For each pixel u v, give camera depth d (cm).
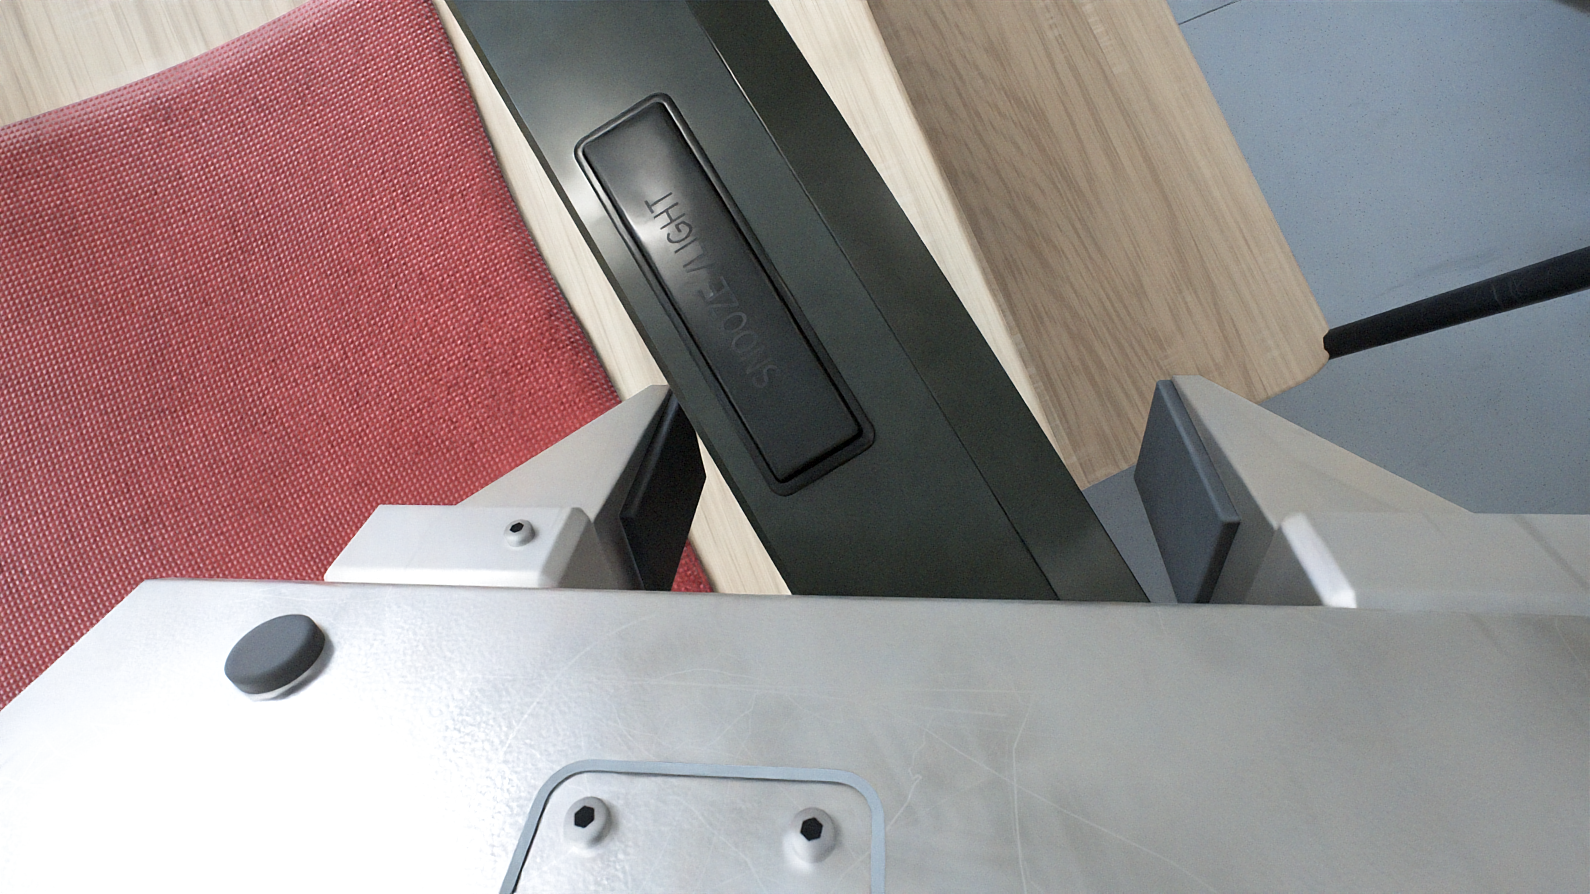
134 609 6.0
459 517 7.6
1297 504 7.2
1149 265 49.3
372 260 19.6
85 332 19.5
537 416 19.3
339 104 19.9
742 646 5.1
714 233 8.6
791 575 8.5
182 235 19.7
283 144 19.8
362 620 5.7
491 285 19.6
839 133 9.0
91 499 19.2
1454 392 93.9
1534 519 6.2
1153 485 9.8
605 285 19.8
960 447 8.5
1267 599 6.9
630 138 8.8
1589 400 93.8
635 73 9.1
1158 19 50.6
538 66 9.2
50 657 18.9
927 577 8.4
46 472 19.2
